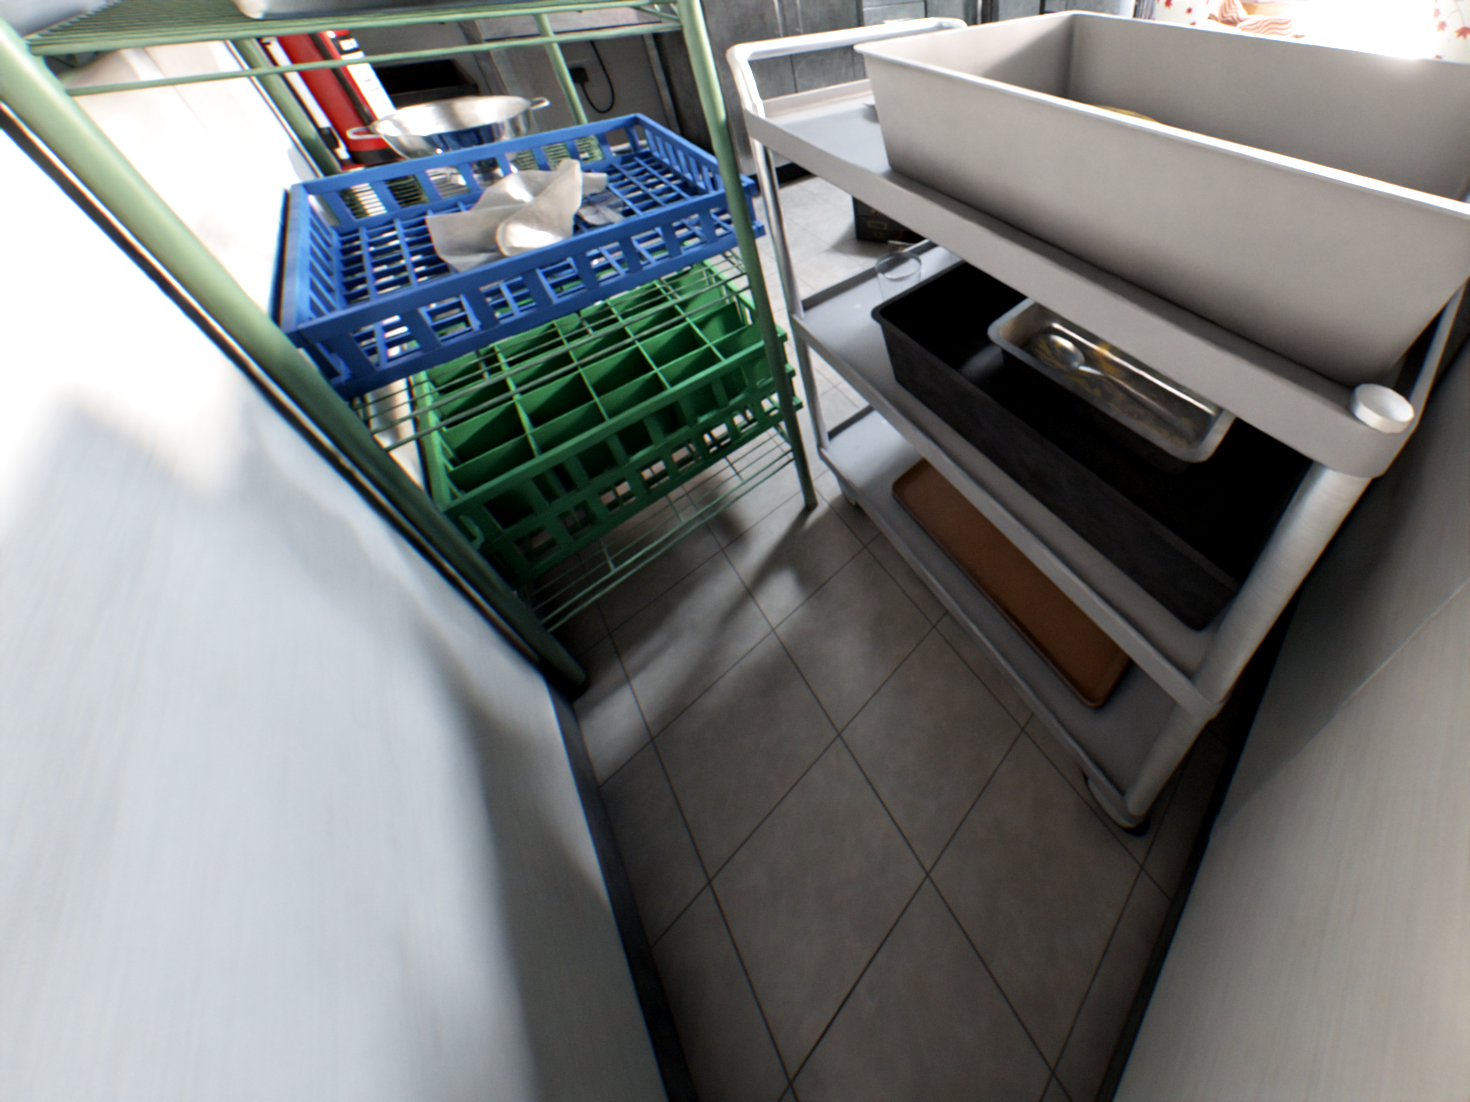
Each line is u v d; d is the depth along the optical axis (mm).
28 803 190
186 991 205
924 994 608
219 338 445
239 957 228
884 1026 590
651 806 735
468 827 425
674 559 1019
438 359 613
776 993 607
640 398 932
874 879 680
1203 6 732
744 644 900
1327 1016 243
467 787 452
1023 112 393
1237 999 346
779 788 751
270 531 383
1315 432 279
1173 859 697
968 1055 575
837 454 1052
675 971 619
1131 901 667
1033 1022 593
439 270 775
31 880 181
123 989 189
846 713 823
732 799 741
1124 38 690
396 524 579
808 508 1102
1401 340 275
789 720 815
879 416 1133
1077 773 767
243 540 354
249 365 467
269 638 332
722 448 979
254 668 310
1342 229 270
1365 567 567
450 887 371
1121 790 647
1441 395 616
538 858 502
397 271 773
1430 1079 173
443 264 776
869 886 675
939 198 517
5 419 250
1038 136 393
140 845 215
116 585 260
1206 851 632
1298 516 309
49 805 195
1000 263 419
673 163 1063
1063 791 751
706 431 1028
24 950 172
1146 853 702
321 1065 237
